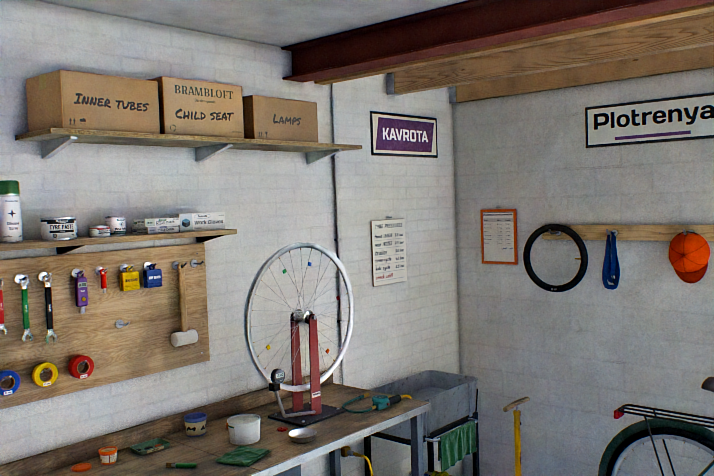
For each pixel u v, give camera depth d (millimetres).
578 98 3853
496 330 4282
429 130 4204
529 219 4091
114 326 2665
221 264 3065
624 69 3649
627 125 3680
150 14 2678
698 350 3522
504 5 2608
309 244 3029
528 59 3339
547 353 4067
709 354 3489
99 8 2575
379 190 3868
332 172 3586
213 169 3029
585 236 3851
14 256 2407
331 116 3578
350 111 3685
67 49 2542
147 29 2785
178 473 2426
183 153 2915
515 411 4005
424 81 3742
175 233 2608
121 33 2701
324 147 3181
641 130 3634
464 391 3813
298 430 2763
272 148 3135
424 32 2851
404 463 4053
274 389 2778
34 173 2456
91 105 2339
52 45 2501
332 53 3191
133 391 2750
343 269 3192
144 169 2779
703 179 3458
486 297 4314
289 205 3364
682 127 3502
